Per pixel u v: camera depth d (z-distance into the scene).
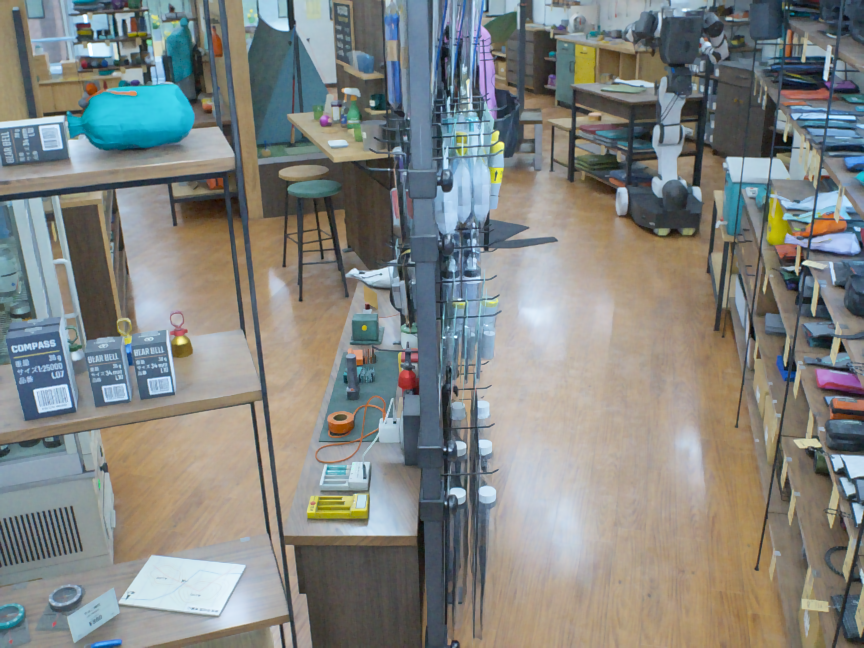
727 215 4.176
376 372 2.255
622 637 2.412
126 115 1.121
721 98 7.686
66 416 1.178
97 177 1.060
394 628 1.732
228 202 1.357
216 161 1.100
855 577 1.878
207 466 3.291
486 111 1.725
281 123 6.608
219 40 6.119
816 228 2.395
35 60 10.956
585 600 2.558
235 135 1.087
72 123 1.128
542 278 5.082
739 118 7.492
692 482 3.109
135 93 1.123
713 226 4.984
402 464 1.852
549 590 2.603
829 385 2.114
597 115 7.235
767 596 2.543
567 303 4.715
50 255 2.269
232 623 1.387
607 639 2.407
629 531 2.858
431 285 1.332
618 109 6.272
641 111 6.140
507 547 2.800
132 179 1.074
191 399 1.216
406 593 1.695
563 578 2.652
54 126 1.103
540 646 2.391
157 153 1.137
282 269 5.343
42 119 1.125
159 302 4.883
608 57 9.584
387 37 1.516
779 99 2.936
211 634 1.372
